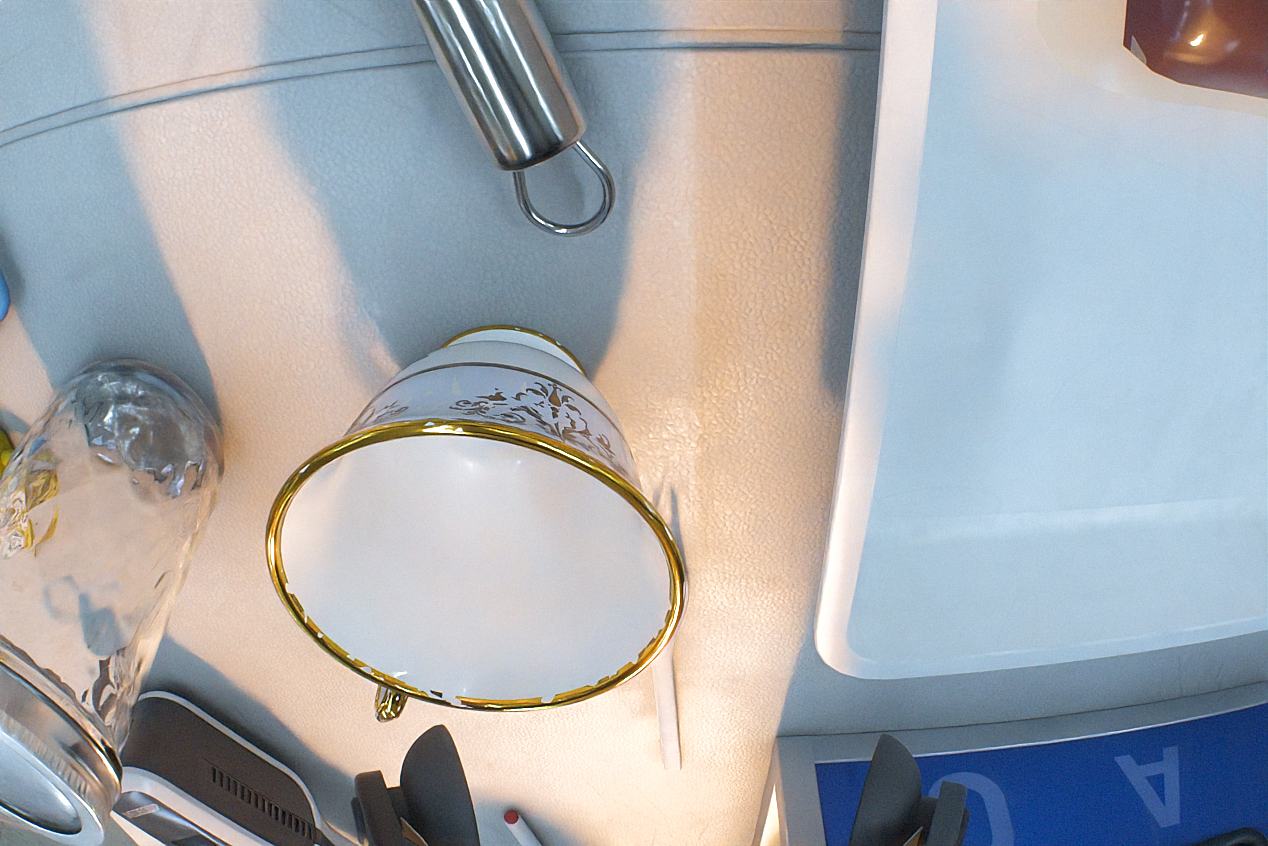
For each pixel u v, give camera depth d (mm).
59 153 198
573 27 190
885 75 150
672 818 408
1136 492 277
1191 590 264
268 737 367
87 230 214
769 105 203
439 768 184
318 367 245
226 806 326
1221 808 317
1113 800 330
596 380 250
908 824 186
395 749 369
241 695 346
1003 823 326
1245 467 273
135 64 186
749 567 298
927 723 363
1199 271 225
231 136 201
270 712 353
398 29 188
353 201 215
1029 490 275
